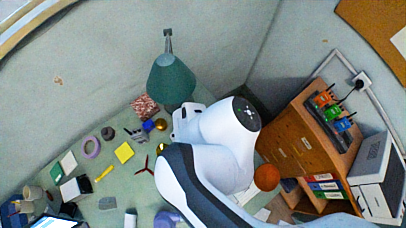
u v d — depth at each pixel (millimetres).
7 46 138
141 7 362
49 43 247
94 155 566
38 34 202
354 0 292
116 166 575
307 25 615
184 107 350
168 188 172
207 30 618
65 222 364
